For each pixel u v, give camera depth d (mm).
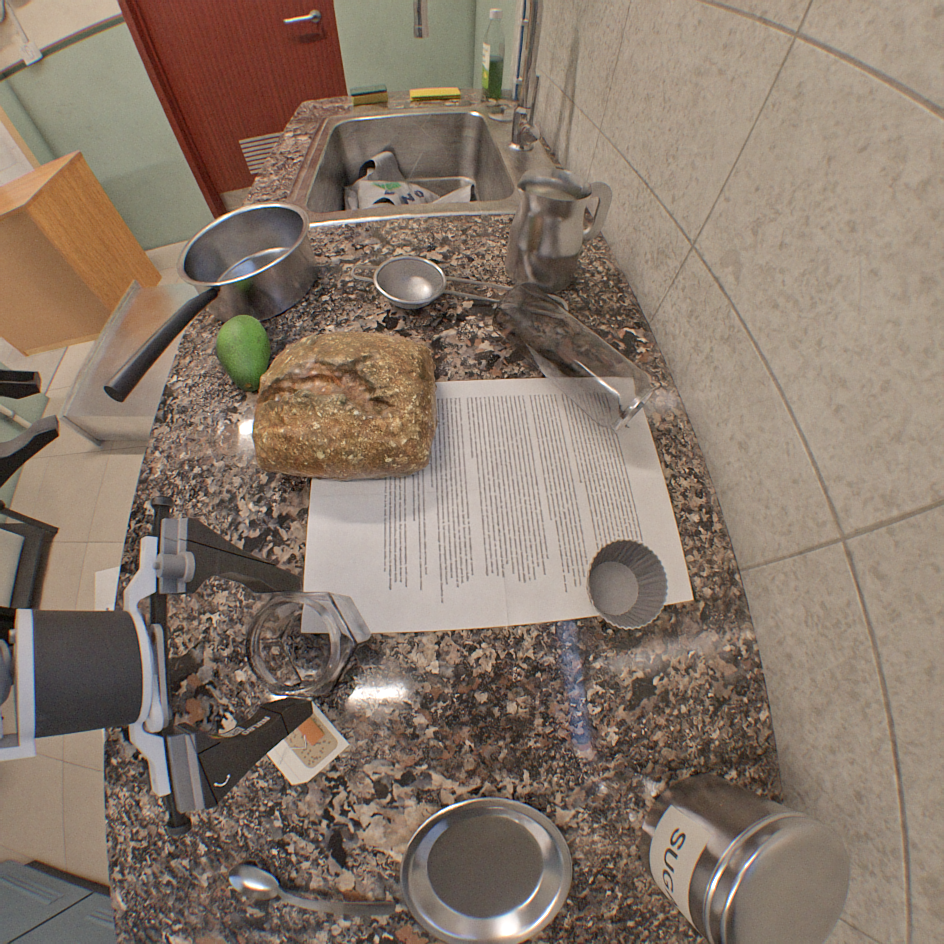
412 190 802
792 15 143
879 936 93
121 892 170
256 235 468
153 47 1044
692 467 353
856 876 128
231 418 372
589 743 249
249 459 351
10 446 236
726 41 205
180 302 1390
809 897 108
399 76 1373
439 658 279
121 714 120
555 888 192
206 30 1066
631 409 315
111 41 929
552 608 296
